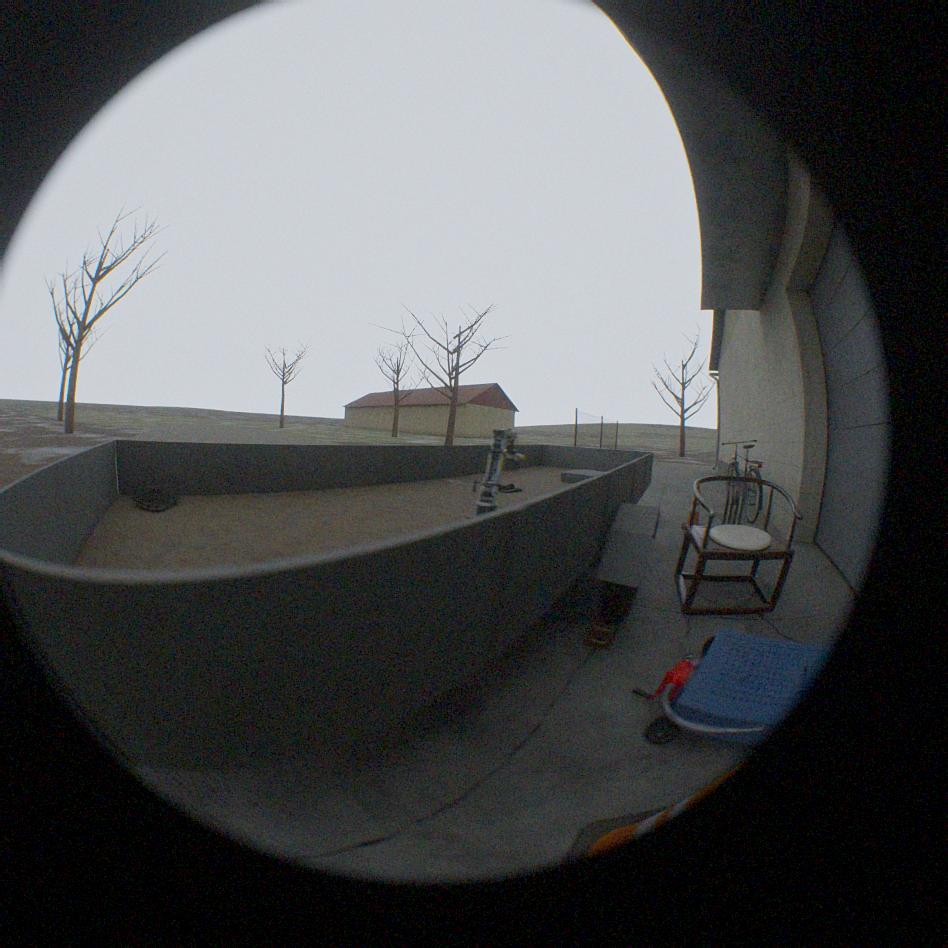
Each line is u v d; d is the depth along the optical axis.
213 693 0.170
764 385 2.532
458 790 0.358
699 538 1.205
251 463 1.492
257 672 0.212
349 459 1.940
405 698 0.360
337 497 1.639
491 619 0.512
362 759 0.464
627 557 1.012
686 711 0.337
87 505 0.519
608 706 0.608
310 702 0.249
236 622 0.208
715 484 4.788
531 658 0.979
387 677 0.335
